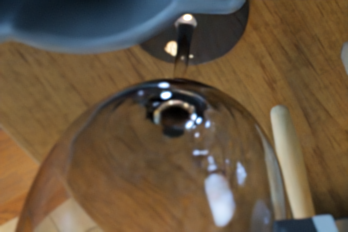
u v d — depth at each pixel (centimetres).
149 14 23.2
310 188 39.9
